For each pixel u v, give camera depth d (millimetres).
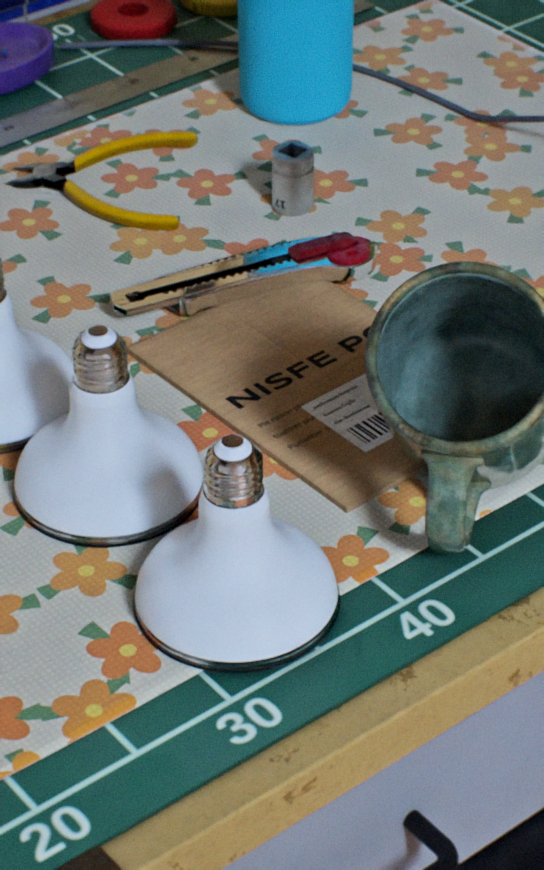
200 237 1149
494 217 1165
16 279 1115
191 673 861
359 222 1161
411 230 1154
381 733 844
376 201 1181
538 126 1253
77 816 798
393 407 870
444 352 973
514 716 936
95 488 924
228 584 859
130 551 926
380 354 887
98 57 1337
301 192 1157
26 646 875
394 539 932
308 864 882
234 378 1030
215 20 1382
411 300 891
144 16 1361
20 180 1192
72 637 880
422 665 871
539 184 1195
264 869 860
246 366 1039
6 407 980
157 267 1124
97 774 816
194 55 1337
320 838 878
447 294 909
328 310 1081
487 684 882
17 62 1307
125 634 881
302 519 944
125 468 928
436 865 892
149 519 927
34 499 934
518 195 1185
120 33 1349
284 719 840
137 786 811
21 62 1307
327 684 857
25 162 1221
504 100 1282
